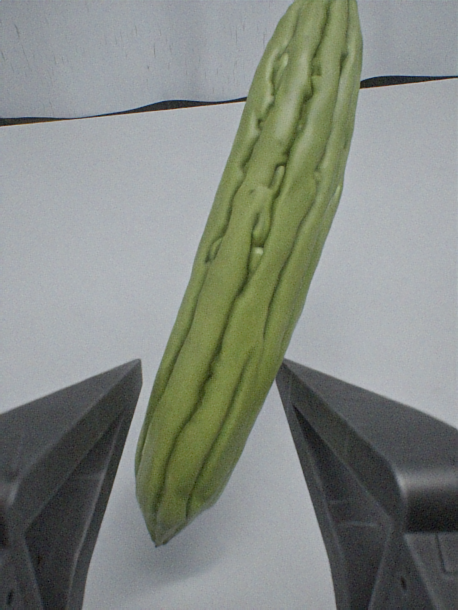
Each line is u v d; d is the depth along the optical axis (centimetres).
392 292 26.3
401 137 42.1
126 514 17.2
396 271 27.7
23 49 42.7
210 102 68.5
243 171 12.5
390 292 26.3
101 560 16.1
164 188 35.7
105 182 36.6
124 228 31.6
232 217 12.0
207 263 12.5
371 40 51.5
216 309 11.8
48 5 40.1
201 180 36.6
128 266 28.5
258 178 11.9
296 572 15.7
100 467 11.1
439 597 6.0
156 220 32.3
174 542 16.5
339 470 11.2
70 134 43.7
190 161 39.2
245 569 15.8
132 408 13.3
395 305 25.5
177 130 44.1
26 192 35.5
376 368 22.2
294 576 15.6
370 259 28.6
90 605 15.1
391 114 46.2
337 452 9.4
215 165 38.5
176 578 15.6
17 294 26.7
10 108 46.4
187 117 46.5
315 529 16.8
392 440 8.0
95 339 23.9
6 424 8.6
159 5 44.1
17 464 7.1
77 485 10.7
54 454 7.9
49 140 42.8
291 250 12.1
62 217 32.8
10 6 40.3
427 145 40.7
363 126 44.1
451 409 20.5
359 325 24.4
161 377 12.7
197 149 40.9
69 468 8.7
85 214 33.1
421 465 7.1
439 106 47.6
